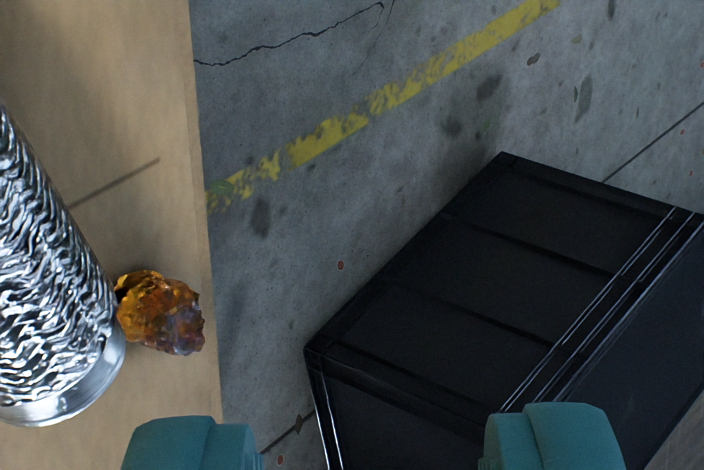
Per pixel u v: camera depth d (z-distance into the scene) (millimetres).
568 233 2505
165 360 809
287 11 2086
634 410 2468
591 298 2373
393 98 2370
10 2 645
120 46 707
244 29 2023
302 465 2497
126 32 707
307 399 2446
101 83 704
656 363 2483
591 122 2978
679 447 3340
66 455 768
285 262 2273
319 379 2414
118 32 703
